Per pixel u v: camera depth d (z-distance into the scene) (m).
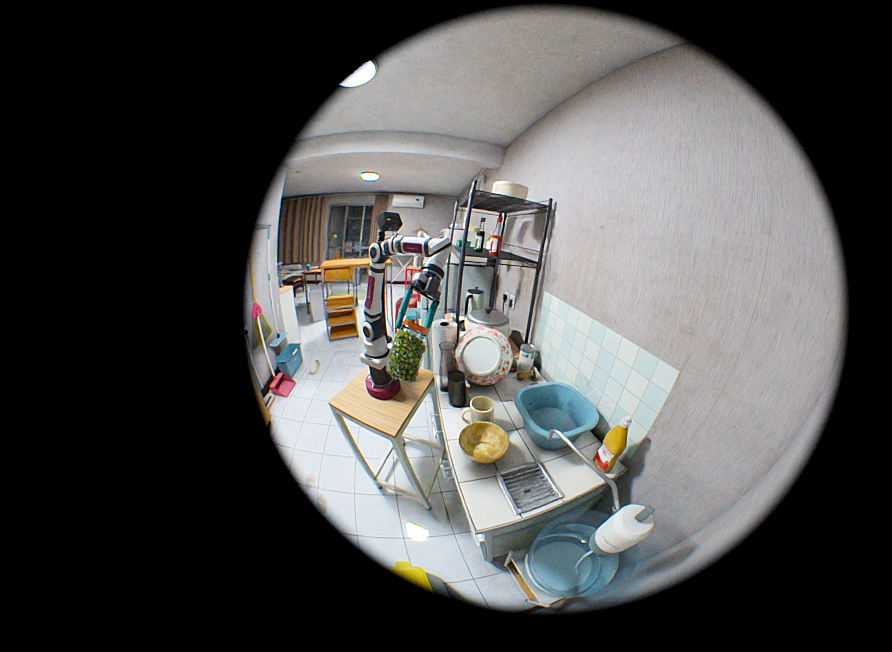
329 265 1.675
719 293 0.395
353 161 1.639
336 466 0.688
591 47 0.427
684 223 0.464
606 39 0.358
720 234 0.380
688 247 0.461
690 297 0.464
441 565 0.446
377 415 0.604
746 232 0.321
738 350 0.347
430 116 1.073
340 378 1.440
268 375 0.759
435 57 0.453
